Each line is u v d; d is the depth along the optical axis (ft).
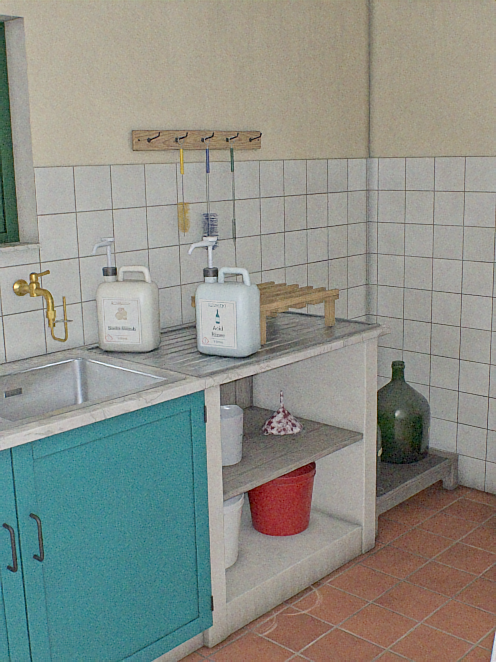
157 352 8.723
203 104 9.964
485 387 11.890
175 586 7.836
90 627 7.115
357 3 11.939
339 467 10.386
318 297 9.502
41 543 6.447
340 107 11.944
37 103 8.292
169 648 7.852
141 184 9.401
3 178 8.503
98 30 8.716
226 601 8.586
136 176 9.333
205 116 10.013
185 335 9.486
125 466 7.186
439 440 12.579
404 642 8.439
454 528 11.010
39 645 6.706
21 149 8.439
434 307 12.255
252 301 8.330
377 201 12.633
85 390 8.565
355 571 9.937
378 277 12.855
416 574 9.823
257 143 10.645
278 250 11.305
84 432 6.786
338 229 12.249
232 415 9.400
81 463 6.827
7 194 8.560
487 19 10.947
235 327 8.275
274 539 9.973
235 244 10.665
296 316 10.510
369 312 13.085
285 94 11.032
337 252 12.301
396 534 10.885
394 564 10.082
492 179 11.282
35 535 6.548
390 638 8.518
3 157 8.471
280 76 10.914
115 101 9.001
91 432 6.840
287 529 10.018
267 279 11.212
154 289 8.701
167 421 7.491
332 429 10.193
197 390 7.559
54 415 6.604
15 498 6.392
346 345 9.205
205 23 9.820
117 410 6.890
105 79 8.865
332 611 9.065
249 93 10.524
